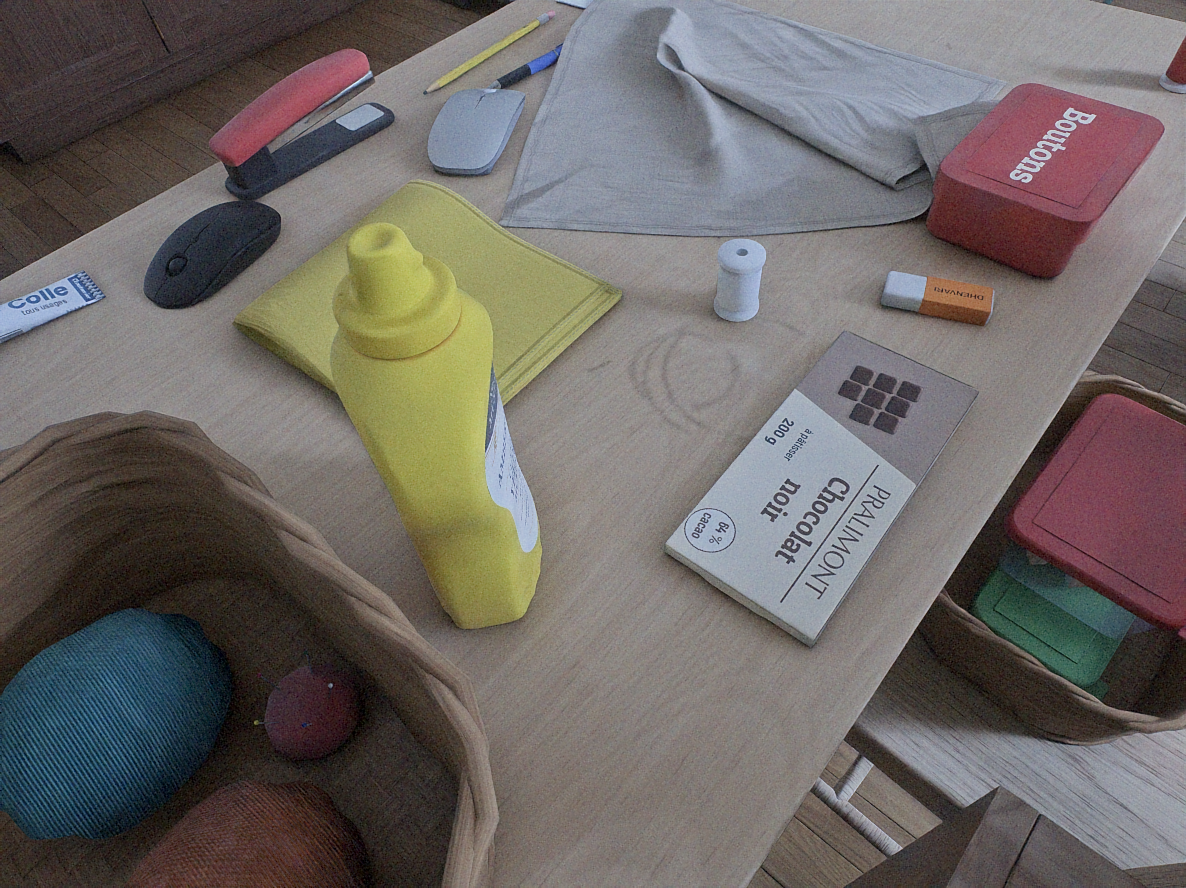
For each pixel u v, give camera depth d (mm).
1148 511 535
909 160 548
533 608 359
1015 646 520
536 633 352
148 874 237
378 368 245
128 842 304
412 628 245
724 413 423
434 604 364
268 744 324
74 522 327
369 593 249
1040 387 419
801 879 922
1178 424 579
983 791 556
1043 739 575
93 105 2091
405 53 2287
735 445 409
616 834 299
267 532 296
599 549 376
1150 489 546
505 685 338
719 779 308
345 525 395
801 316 465
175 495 333
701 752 315
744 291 447
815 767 309
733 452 406
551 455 413
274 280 520
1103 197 439
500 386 433
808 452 391
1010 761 567
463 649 349
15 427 453
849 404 408
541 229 534
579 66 665
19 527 310
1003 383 423
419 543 300
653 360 451
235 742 325
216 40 2229
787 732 318
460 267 494
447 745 254
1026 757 568
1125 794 549
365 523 395
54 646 288
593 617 355
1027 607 570
